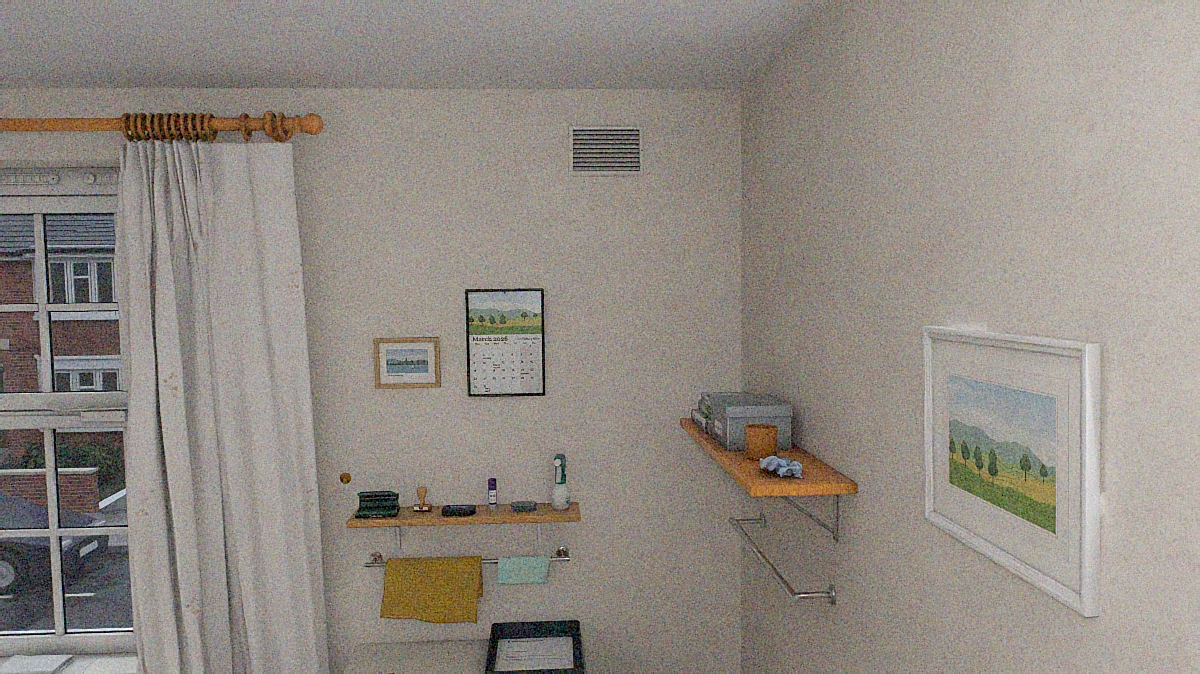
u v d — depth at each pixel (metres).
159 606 2.378
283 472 2.449
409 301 2.540
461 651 2.512
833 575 1.803
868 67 1.567
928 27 1.323
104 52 2.076
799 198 2.001
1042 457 1.016
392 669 2.397
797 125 2.007
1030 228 1.055
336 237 2.514
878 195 1.531
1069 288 0.978
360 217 2.515
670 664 2.665
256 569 2.422
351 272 2.524
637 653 2.656
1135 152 0.865
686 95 2.553
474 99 2.514
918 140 1.365
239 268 2.400
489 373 2.560
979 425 1.163
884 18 1.491
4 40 1.963
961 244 1.230
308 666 2.464
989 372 1.130
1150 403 0.849
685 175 2.568
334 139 2.495
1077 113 0.958
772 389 2.264
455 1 1.741
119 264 2.397
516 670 2.271
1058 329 1.001
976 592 1.201
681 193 2.571
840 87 1.716
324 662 2.487
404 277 2.535
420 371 2.546
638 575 2.640
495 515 2.465
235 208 2.375
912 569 1.412
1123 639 0.894
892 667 1.499
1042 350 0.998
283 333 2.400
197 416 2.410
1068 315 0.981
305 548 2.431
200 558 2.438
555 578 2.624
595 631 2.643
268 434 2.449
